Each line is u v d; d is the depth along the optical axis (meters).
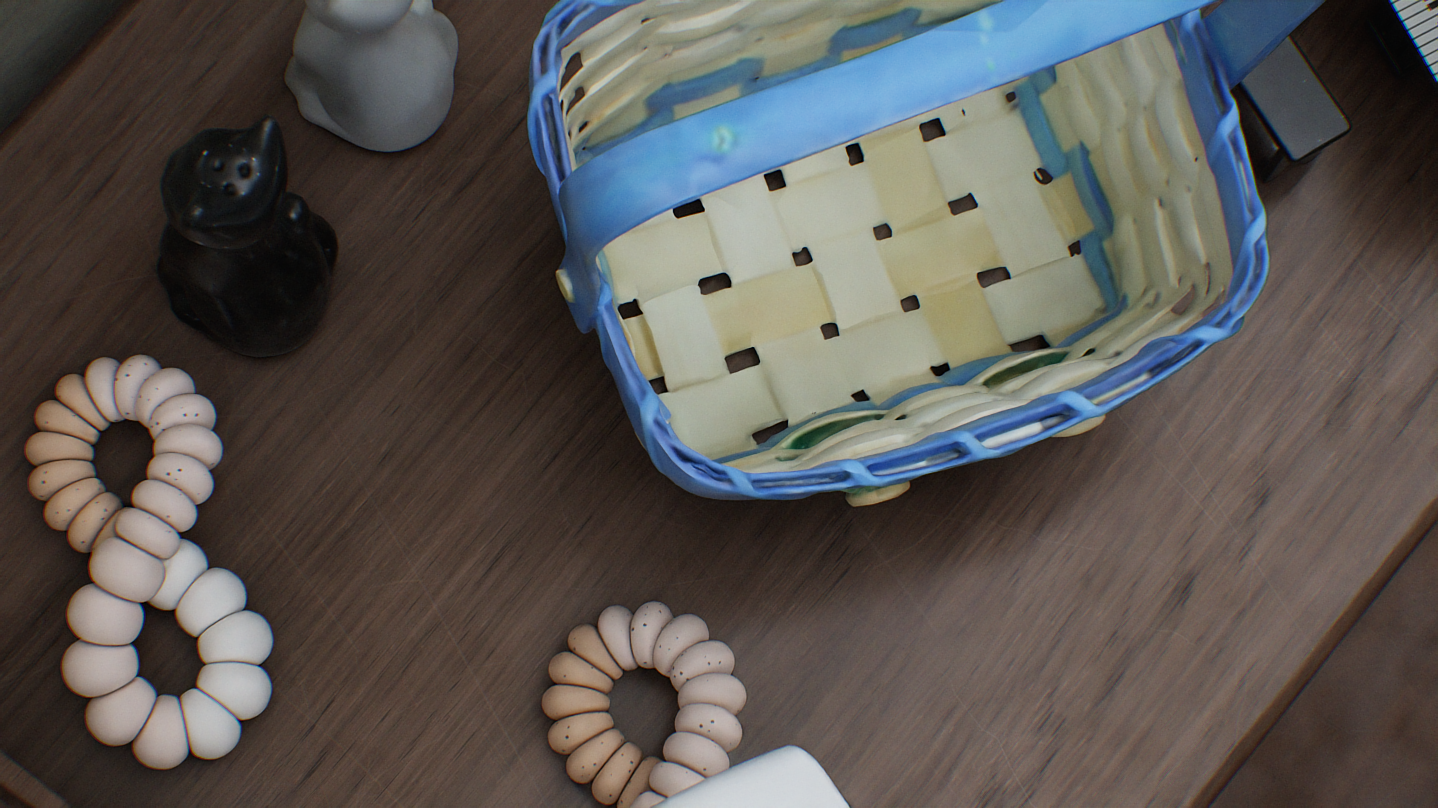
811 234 1.108
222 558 1.079
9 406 1.084
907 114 0.881
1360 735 1.904
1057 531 1.097
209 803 1.062
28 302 1.092
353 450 1.088
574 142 1.065
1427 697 1.910
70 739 1.064
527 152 1.112
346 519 1.084
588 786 1.071
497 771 1.070
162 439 1.052
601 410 1.096
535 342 1.099
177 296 1.085
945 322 1.104
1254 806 1.892
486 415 1.093
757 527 1.091
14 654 1.068
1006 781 1.079
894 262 1.110
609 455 1.093
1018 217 1.113
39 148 1.102
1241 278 1.009
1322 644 1.095
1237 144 1.011
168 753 1.046
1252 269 1.004
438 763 1.069
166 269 1.075
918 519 1.095
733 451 1.087
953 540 1.094
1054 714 1.084
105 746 1.064
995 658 1.087
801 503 1.093
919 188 1.114
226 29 1.114
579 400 1.096
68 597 1.073
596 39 1.014
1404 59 1.123
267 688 1.056
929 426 1.026
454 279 1.102
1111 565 1.095
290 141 1.108
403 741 1.070
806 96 0.878
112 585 1.037
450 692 1.074
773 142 0.874
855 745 1.078
